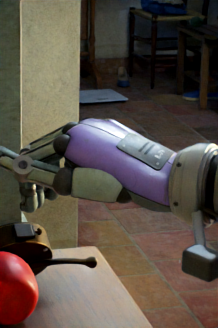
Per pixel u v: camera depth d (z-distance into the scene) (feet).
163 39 20.472
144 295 9.718
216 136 15.872
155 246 11.031
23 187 2.521
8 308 2.579
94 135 2.420
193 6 20.878
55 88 8.980
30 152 2.483
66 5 8.783
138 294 9.738
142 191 2.366
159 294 9.749
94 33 20.436
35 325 2.655
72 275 2.996
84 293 2.868
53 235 9.402
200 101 17.607
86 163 2.387
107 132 2.443
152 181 2.361
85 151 2.388
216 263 2.124
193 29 17.865
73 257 3.139
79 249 3.208
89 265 2.898
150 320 9.165
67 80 8.990
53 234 9.399
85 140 2.403
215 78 18.186
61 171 2.398
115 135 2.441
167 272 10.300
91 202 12.479
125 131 2.479
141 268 10.395
